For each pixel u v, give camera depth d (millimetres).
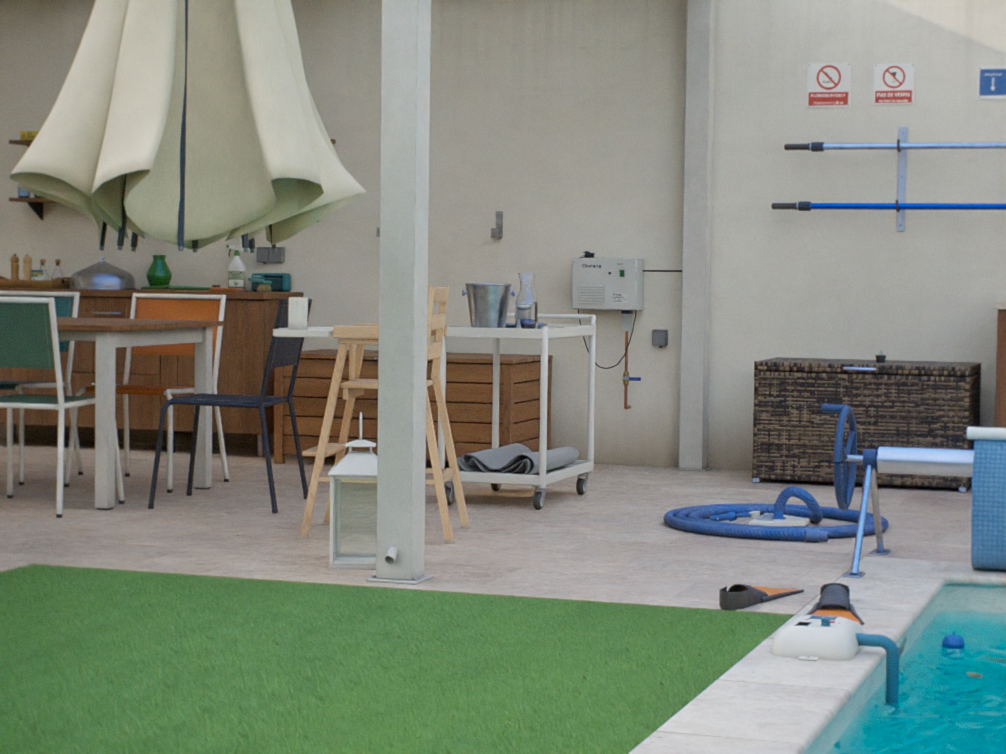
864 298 10215
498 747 4314
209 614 5923
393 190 6488
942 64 10045
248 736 4408
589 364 9182
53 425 11152
